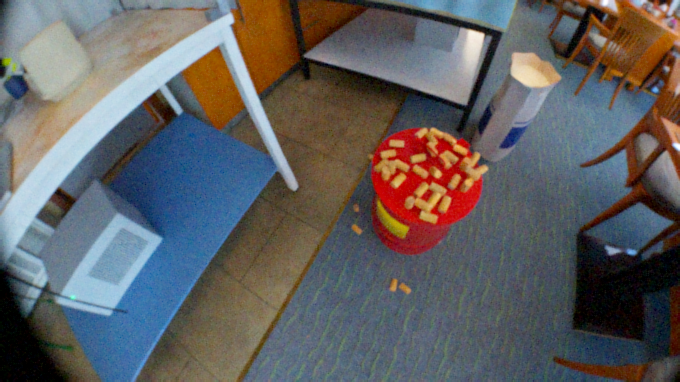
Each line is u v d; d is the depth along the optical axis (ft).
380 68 5.031
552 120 5.148
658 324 1.890
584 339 2.152
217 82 3.948
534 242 3.261
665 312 1.972
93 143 0.993
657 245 2.833
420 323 2.616
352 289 2.921
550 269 2.944
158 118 4.916
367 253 3.262
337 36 6.066
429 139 2.720
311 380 2.120
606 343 2.014
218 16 1.597
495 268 3.049
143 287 2.041
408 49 5.620
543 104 5.545
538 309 2.580
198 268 2.324
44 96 0.913
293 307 2.724
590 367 1.488
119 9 2.433
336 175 4.143
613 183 3.888
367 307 2.765
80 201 1.858
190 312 2.491
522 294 2.755
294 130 4.841
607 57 4.861
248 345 2.330
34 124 0.848
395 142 2.656
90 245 1.555
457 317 2.640
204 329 2.373
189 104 4.124
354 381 2.138
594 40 5.223
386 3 3.602
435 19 3.455
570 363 1.782
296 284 2.933
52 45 0.834
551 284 2.790
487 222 3.542
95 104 0.951
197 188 3.054
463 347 2.373
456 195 2.304
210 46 1.660
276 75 5.422
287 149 4.509
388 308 2.757
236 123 4.969
